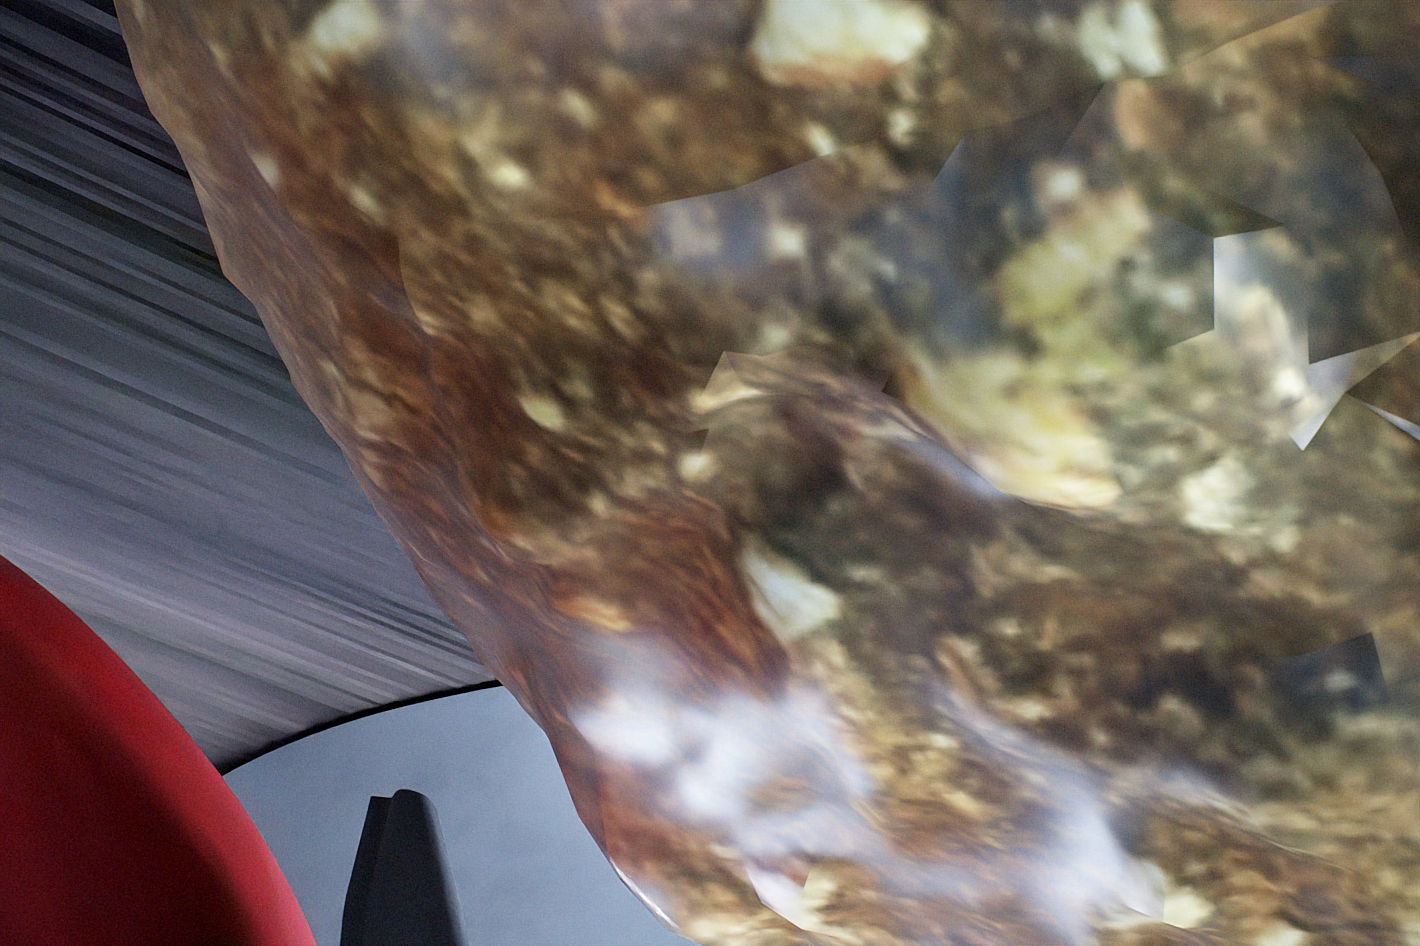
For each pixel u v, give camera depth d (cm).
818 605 15.3
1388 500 13.9
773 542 15.3
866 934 17.8
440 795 28.3
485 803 28.1
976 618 15.0
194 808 16.6
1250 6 13.0
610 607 16.2
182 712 28.9
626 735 17.3
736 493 15.4
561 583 16.3
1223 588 14.5
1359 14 12.9
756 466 15.2
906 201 14.0
